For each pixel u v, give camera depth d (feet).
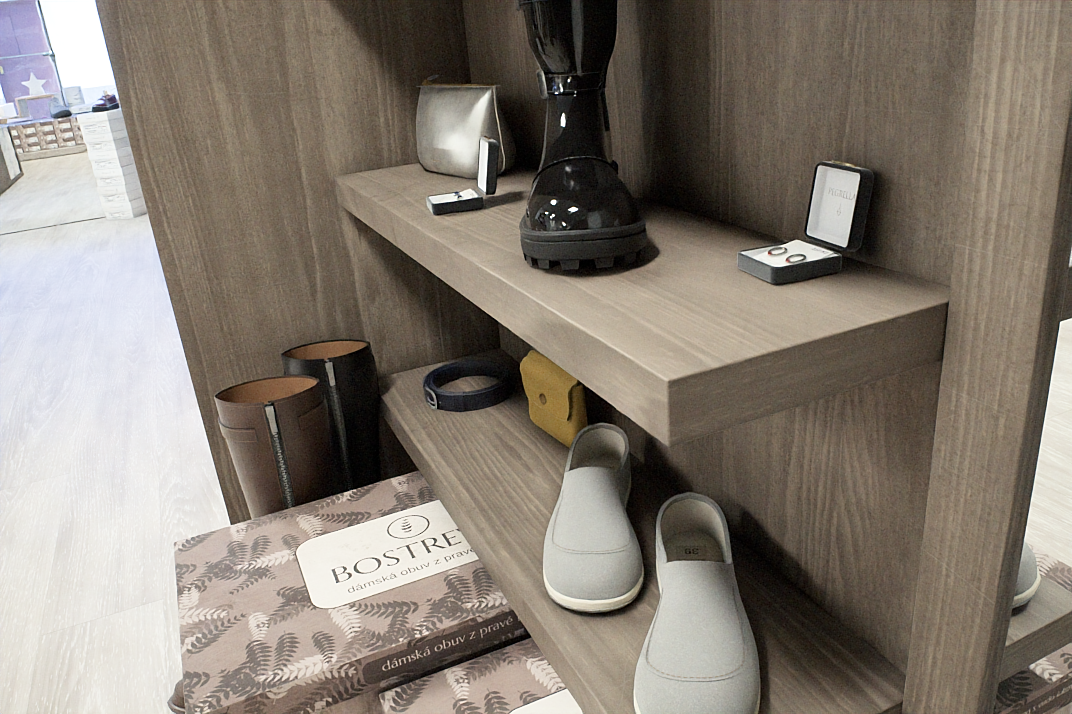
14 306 10.485
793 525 2.405
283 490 3.425
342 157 3.887
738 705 1.901
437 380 4.043
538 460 3.311
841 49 1.818
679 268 1.982
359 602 2.793
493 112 3.269
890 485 1.997
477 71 3.881
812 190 1.930
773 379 1.489
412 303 4.261
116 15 3.329
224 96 3.594
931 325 1.622
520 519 2.927
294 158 3.798
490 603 2.730
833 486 2.197
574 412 3.257
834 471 2.179
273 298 3.960
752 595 2.436
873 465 2.036
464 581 2.852
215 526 5.123
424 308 4.297
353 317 4.154
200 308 3.834
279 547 3.148
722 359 1.449
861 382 1.588
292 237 3.907
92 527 5.232
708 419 1.454
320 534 3.207
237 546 3.179
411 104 3.941
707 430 1.461
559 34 2.238
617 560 2.413
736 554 2.627
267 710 2.459
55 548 5.034
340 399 3.838
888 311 1.594
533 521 2.908
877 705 2.008
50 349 8.699
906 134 1.711
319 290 4.040
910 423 1.890
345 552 3.078
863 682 2.081
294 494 3.460
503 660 2.669
